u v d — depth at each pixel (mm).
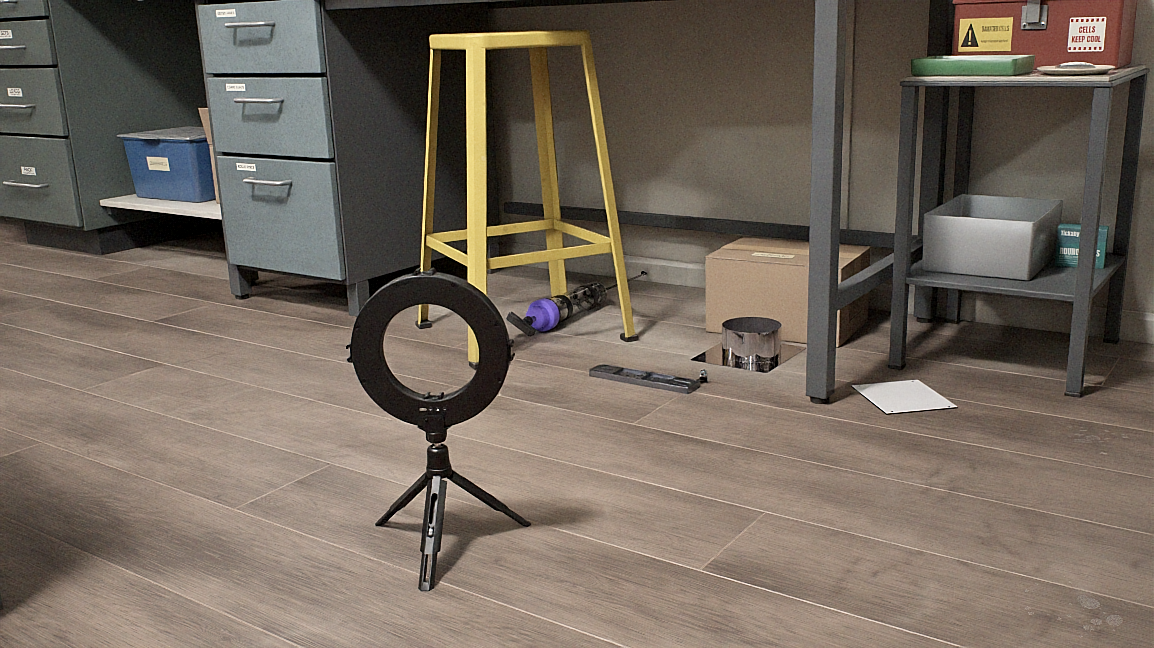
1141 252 2148
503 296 2726
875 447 1704
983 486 1553
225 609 1297
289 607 1297
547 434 1808
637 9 2667
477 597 1304
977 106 2260
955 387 1958
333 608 1291
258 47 2485
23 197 3474
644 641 1199
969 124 2232
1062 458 1638
